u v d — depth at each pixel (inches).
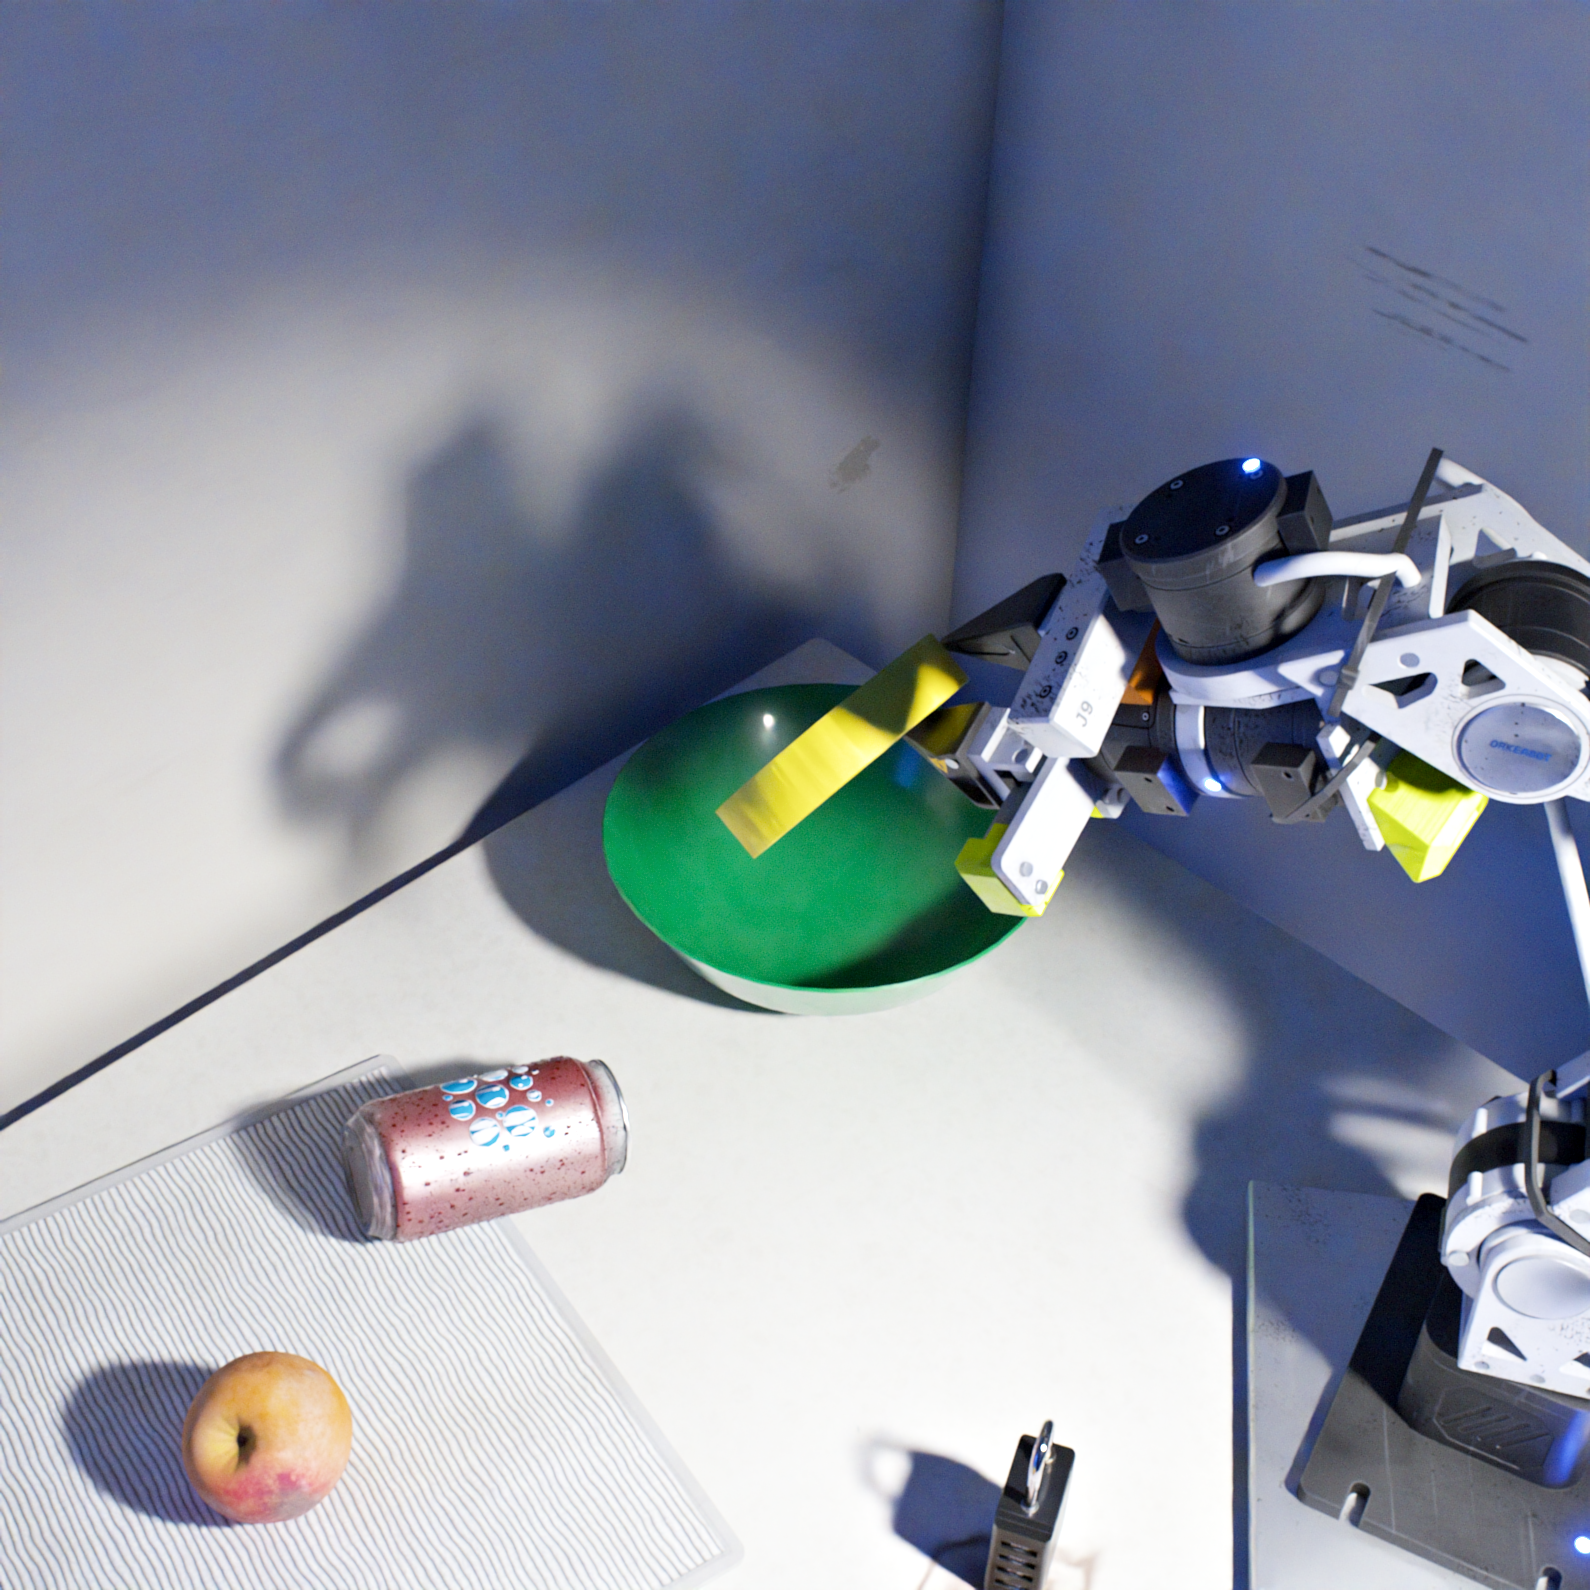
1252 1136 45.59
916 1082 46.38
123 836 44.56
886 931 49.20
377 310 42.60
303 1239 43.00
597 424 48.47
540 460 47.76
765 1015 47.58
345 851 49.44
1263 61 47.20
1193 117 49.09
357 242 41.48
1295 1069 46.89
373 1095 45.56
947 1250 43.40
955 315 55.77
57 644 41.10
